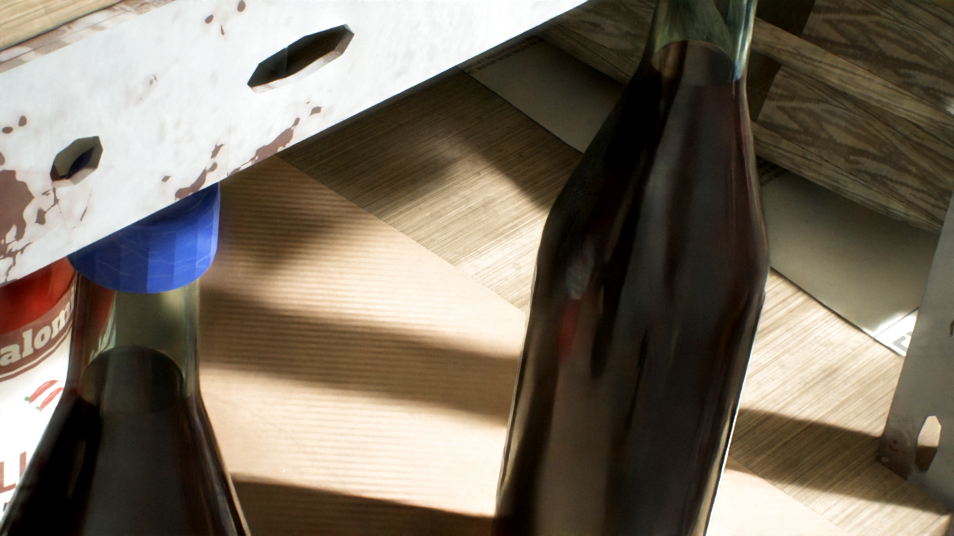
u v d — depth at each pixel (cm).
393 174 95.2
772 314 91.2
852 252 94.9
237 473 80.4
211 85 40.1
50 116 37.5
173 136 40.0
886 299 92.7
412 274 90.1
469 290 89.8
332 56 42.5
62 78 37.3
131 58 38.3
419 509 80.2
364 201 93.6
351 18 42.2
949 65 88.3
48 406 65.8
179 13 38.6
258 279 88.8
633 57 97.4
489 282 90.5
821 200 97.5
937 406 82.4
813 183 98.4
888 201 92.6
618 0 97.6
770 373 88.4
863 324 91.3
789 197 97.4
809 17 90.8
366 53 43.1
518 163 96.9
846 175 93.2
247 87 40.9
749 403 86.9
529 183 95.9
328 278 89.3
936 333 81.2
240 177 93.6
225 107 40.7
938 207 91.2
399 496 80.6
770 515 82.0
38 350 64.2
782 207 96.7
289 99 42.0
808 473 84.2
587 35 98.3
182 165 40.6
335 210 92.7
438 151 96.9
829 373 88.8
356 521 79.4
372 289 89.1
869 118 92.9
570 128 99.3
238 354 85.3
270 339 86.1
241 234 90.8
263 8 40.2
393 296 89.0
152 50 38.6
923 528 82.7
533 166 96.9
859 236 95.8
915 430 83.4
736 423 85.9
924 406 82.8
